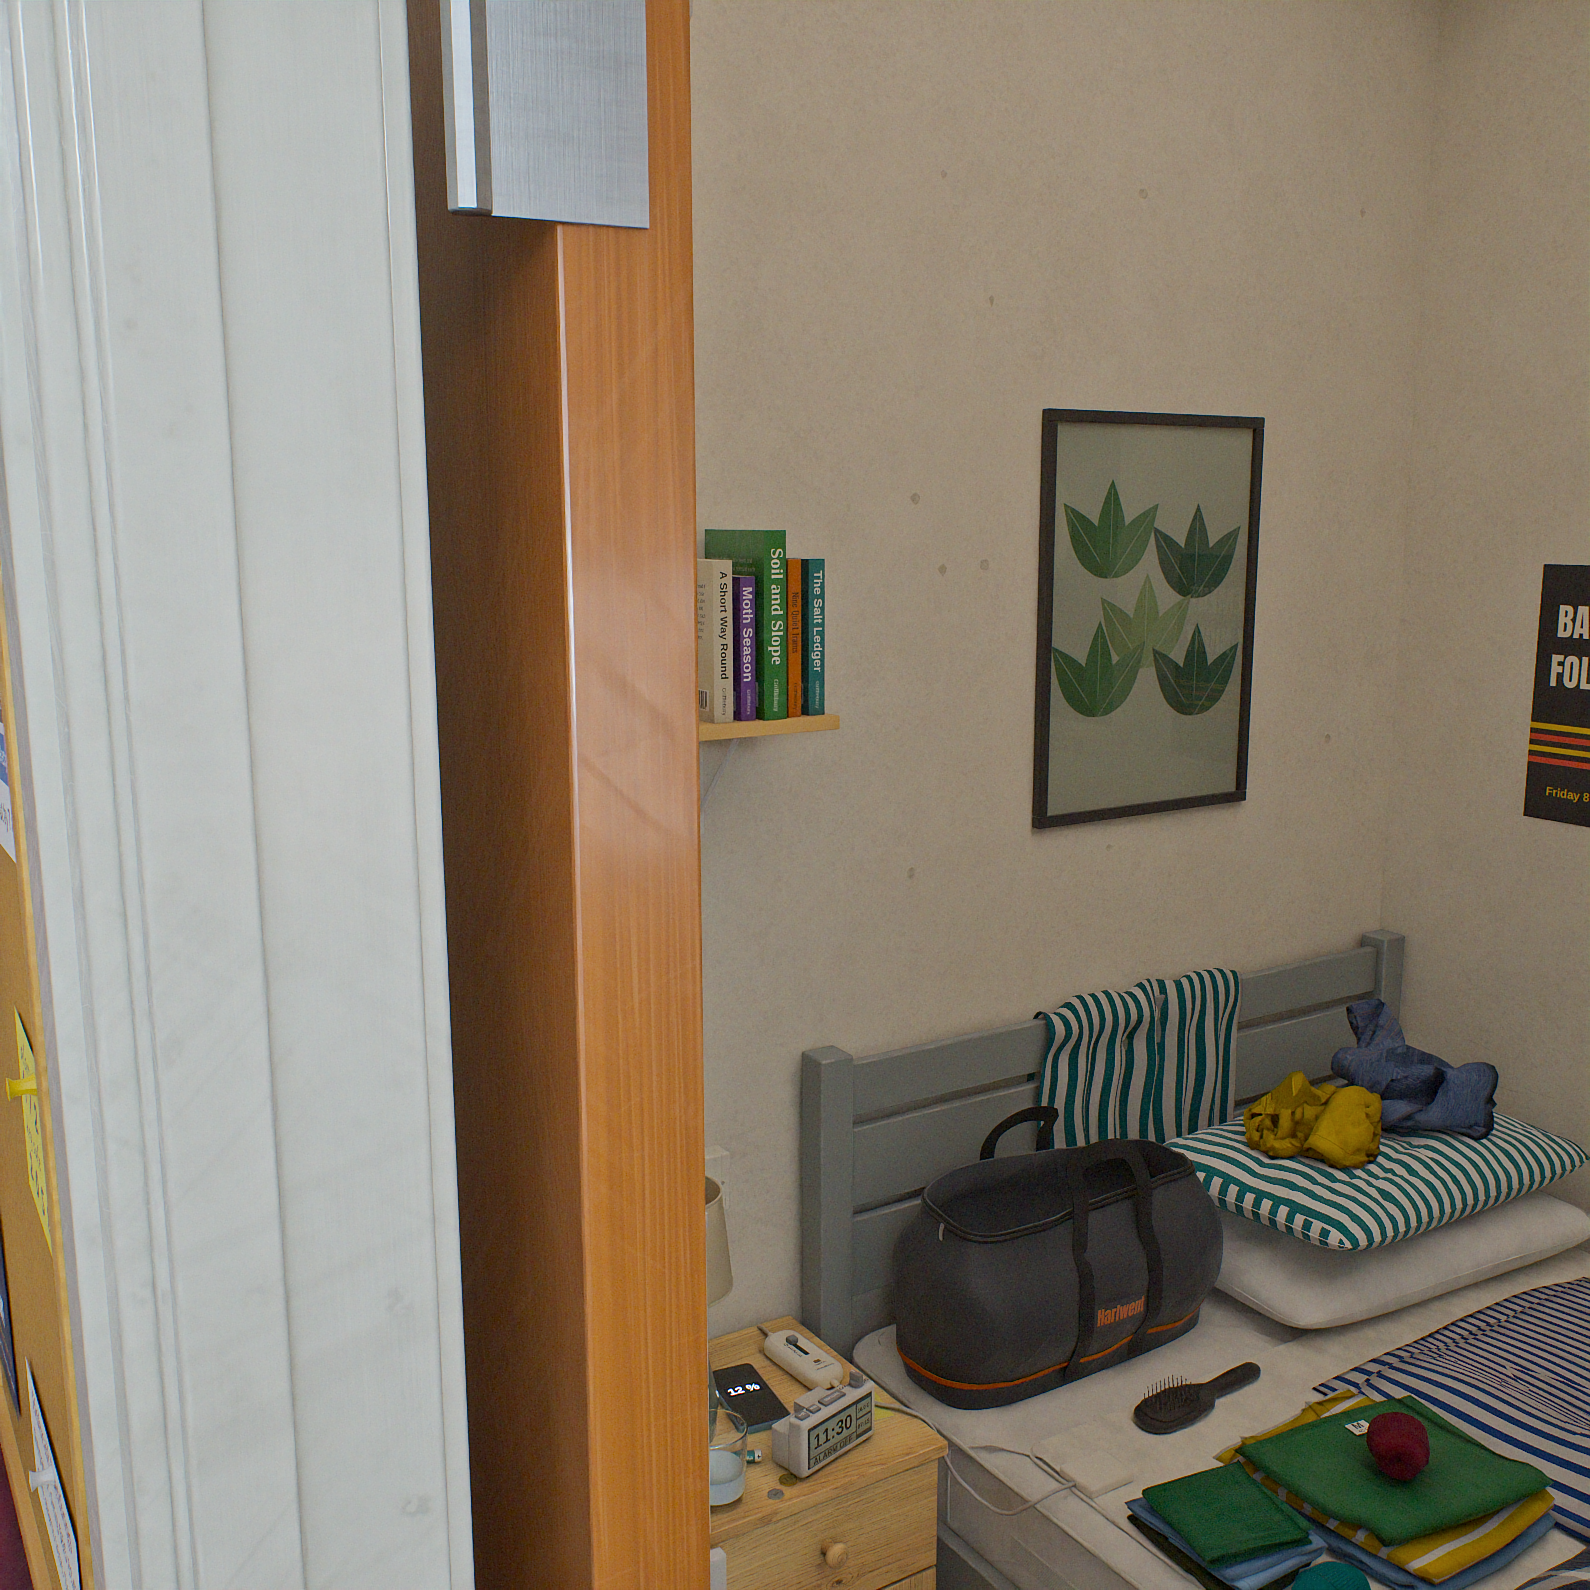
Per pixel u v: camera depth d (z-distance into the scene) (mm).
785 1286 2336
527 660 528
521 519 521
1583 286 2501
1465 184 2656
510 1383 630
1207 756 2626
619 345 480
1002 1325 2071
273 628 440
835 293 2127
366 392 443
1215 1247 2272
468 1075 652
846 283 2134
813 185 2085
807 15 2043
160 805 420
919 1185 2371
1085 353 2371
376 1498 496
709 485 2070
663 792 509
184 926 428
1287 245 2559
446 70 441
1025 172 2263
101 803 428
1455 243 2682
